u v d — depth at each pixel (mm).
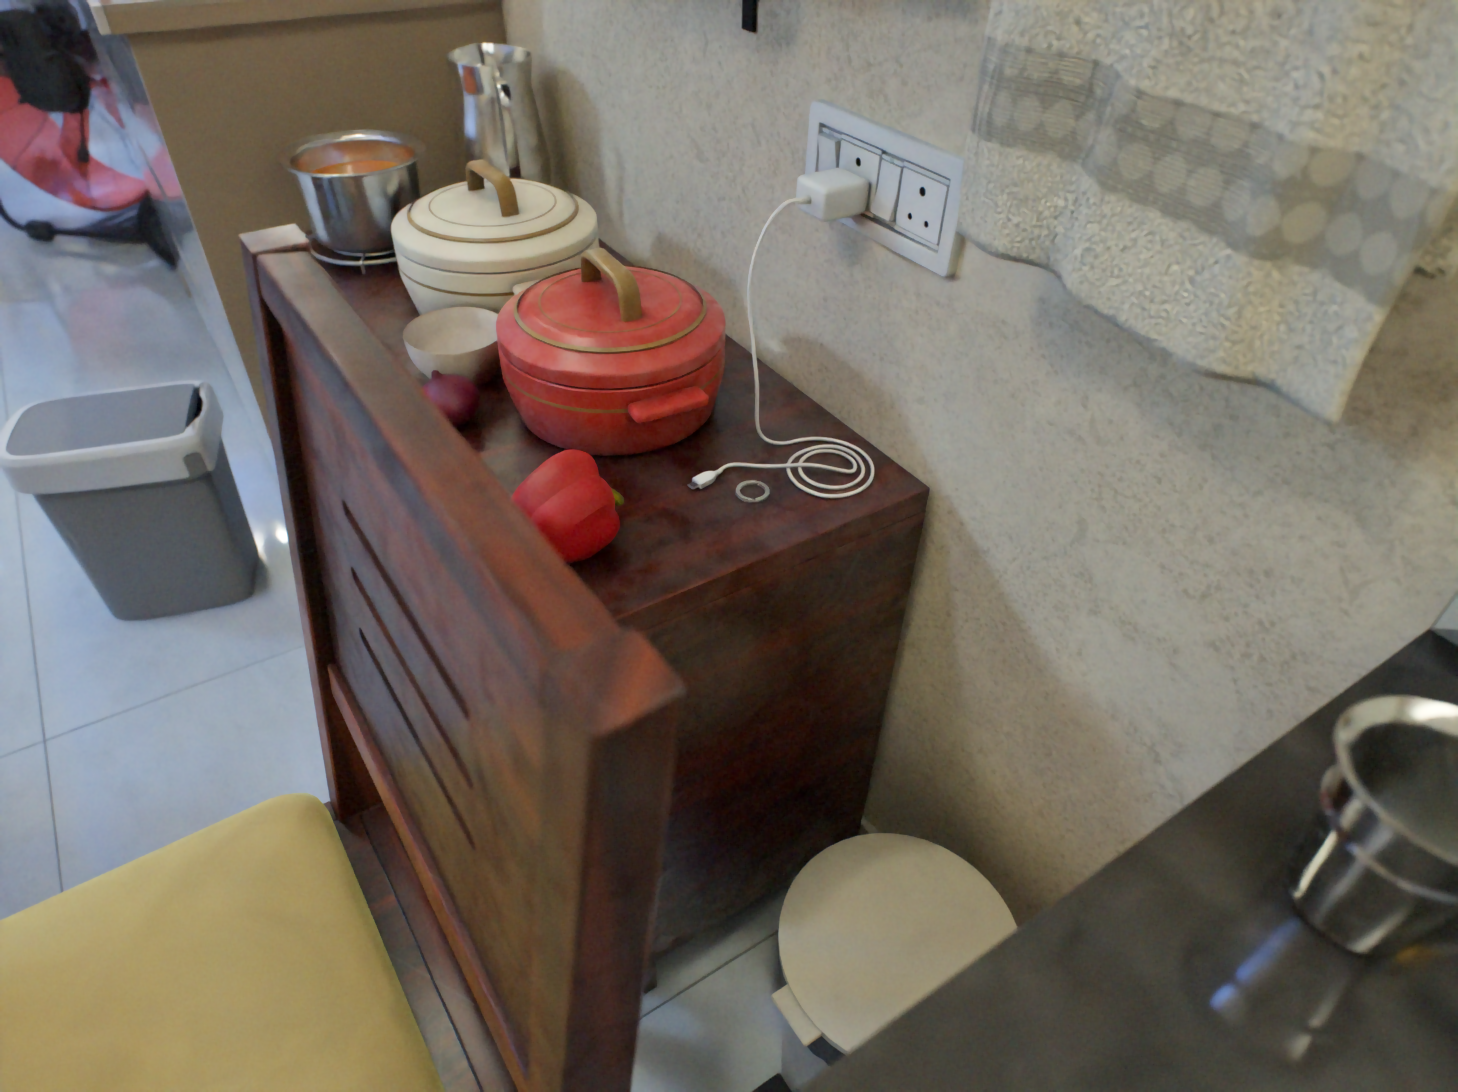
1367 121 371
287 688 1422
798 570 776
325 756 734
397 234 967
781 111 833
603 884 302
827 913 842
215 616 1535
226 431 1948
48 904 657
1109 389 637
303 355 448
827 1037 777
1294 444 541
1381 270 382
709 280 1041
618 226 1188
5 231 2702
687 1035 1051
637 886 316
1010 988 353
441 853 521
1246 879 391
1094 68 459
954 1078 329
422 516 345
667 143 1018
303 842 698
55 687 1412
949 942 820
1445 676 483
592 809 274
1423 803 369
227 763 1315
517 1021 468
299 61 1165
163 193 1671
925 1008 347
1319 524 545
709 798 909
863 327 839
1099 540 690
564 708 267
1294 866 381
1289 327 428
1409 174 363
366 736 615
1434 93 348
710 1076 1019
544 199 1008
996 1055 335
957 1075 329
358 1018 600
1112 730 746
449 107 1293
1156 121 438
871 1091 325
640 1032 1052
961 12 634
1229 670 632
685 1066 1026
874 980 794
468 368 891
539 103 1264
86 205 2585
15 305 2353
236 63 1130
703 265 1041
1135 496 649
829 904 849
